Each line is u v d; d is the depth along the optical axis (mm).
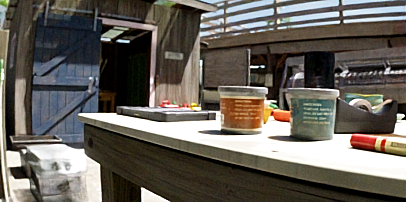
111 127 610
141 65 6851
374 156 301
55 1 4143
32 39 3954
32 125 3987
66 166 2131
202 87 4451
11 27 5191
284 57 7157
